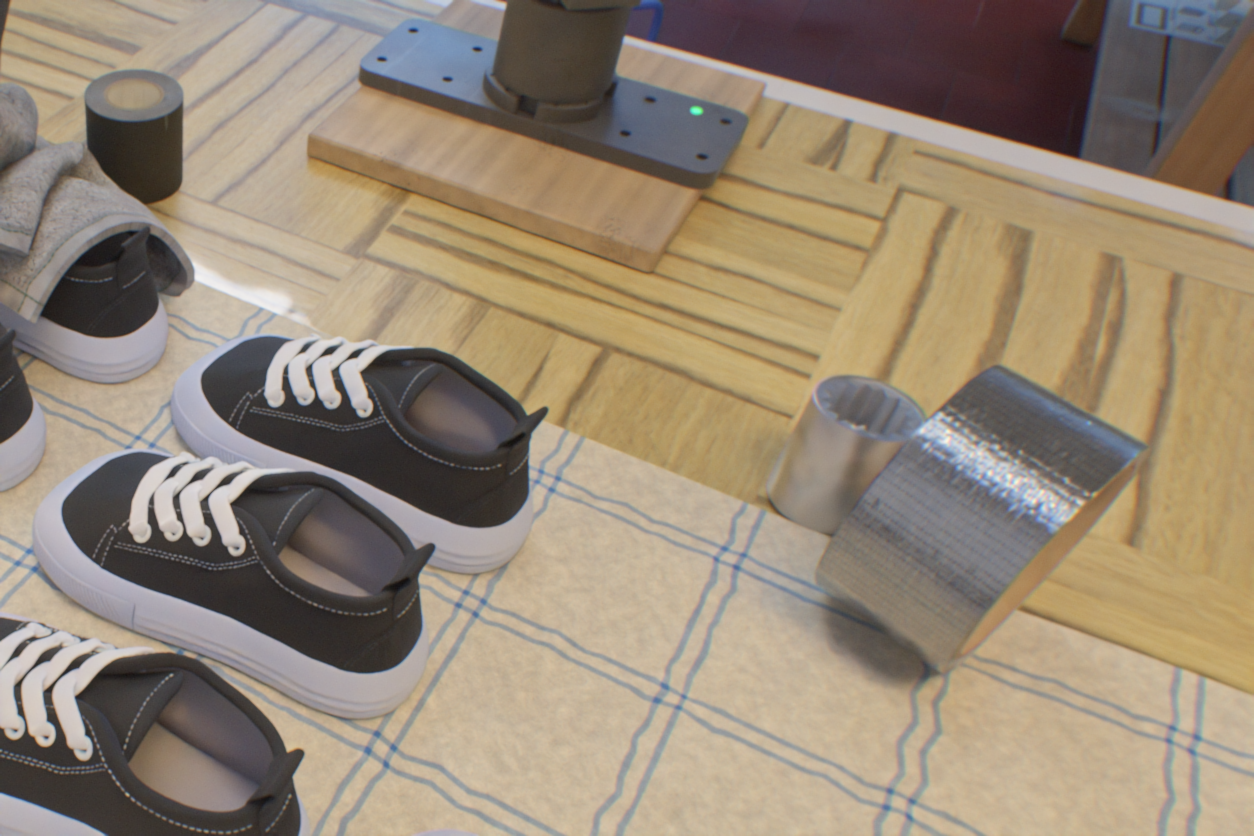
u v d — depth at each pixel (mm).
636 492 495
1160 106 1878
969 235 617
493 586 463
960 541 383
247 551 407
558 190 620
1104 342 561
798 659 440
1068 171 661
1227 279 593
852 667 438
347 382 459
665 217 604
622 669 437
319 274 597
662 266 601
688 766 411
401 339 564
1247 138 1251
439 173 630
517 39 630
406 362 474
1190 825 396
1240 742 417
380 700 414
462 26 736
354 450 461
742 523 484
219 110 700
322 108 701
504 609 456
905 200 638
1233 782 407
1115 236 616
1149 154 1765
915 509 391
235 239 617
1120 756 413
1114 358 554
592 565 470
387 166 641
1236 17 2042
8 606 457
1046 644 444
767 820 398
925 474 390
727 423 526
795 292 587
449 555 459
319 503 439
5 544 478
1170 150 1294
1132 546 479
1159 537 482
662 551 474
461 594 460
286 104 704
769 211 632
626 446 517
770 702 428
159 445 514
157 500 430
